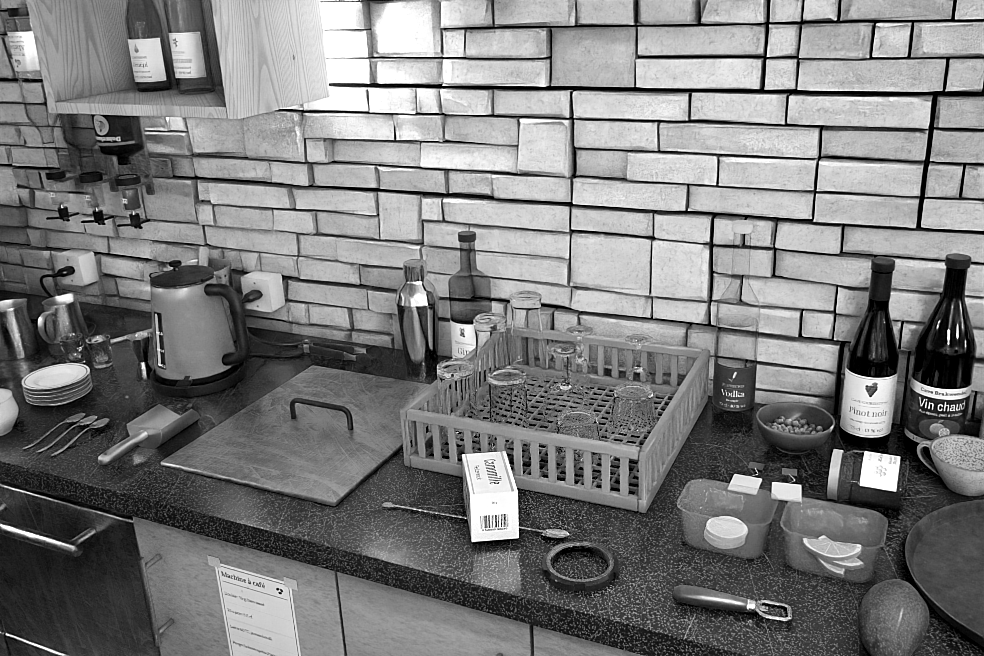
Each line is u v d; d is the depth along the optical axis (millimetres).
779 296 1613
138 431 1611
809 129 1485
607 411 1654
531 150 1701
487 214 1789
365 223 1927
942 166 1423
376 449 1559
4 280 2484
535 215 1752
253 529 1374
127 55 1881
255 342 2057
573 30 1612
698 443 1546
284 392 1786
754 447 1526
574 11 1589
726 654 1089
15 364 1998
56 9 1724
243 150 2011
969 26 1347
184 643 1606
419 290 1789
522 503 1399
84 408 1777
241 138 1998
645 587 1200
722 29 1498
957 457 1414
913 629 1031
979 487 1341
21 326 2018
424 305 1790
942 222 1452
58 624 1767
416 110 1790
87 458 1591
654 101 1580
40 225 2354
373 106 1821
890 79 1415
